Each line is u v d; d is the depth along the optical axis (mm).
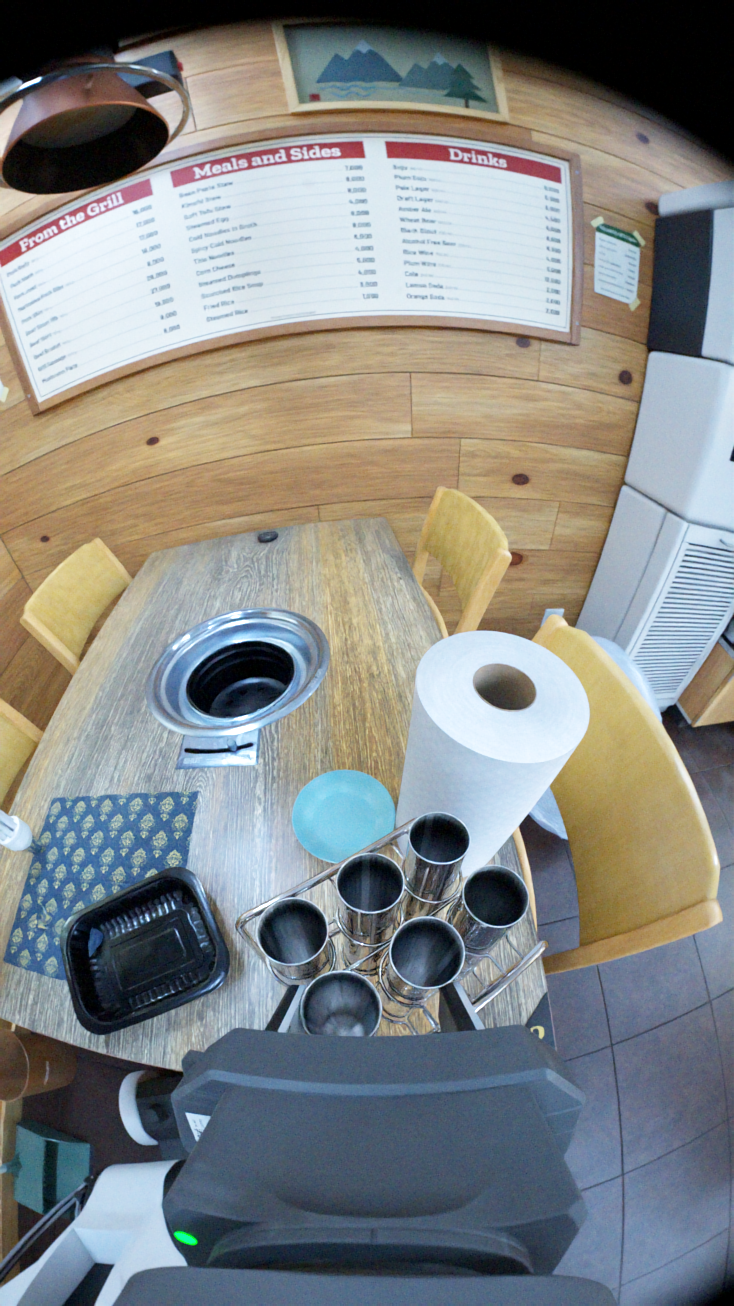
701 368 363
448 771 235
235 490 954
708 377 359
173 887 387
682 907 219
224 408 771
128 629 784
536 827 1065
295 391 743
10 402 655
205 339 612
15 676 1089
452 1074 68
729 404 357
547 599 1201
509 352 608
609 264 340
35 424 724
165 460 870
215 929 334
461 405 742
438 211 346
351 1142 52
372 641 633
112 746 561
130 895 367
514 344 589
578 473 832
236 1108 64
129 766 530
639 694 332
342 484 943
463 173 252
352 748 498
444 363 661
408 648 610
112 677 678
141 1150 589
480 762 208
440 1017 133
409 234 404
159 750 542
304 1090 70
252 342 640
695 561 732
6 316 455
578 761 414
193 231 397
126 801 489
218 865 417
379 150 234
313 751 504
